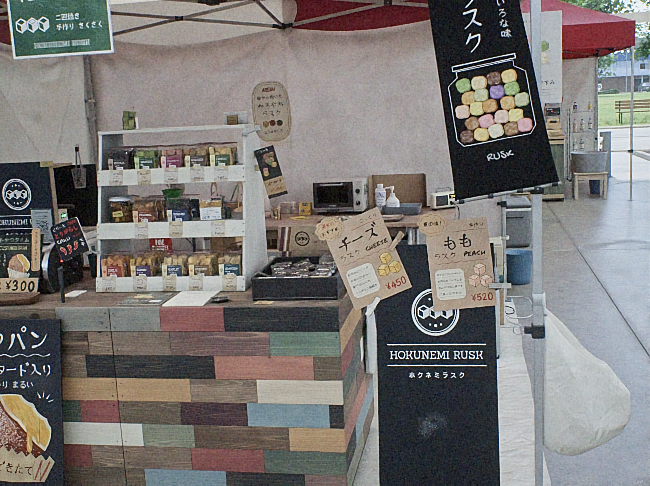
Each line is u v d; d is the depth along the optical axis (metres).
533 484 2.972
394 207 5.161
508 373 4.165
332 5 5.562
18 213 3.382
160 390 2.863
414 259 2.723
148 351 2.844
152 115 5.900
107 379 2.894
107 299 2.973
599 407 2.509
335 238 2.769
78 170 4.899
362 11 5.542
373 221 2.751
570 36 10.050
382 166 5.666
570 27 10.031
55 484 2.873
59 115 5.526
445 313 2.694
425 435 2.678
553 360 2.537
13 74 4.998
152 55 5.859
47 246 3.139
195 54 5.798
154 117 5.900
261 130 3.027
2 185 3.373
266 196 5.611
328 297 2.788
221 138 5.830
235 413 2.825
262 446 2.828
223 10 5.702
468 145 2.458
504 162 2.447
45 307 2.899
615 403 2.503
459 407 2.665
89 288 3.181
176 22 5.789
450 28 2.406
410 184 5.500
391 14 5.518
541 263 2.502
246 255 3.018
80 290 3.153
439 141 5.554
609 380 2.500
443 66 2.430
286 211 5.578
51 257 3.109
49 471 2.877
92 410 2.927
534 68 2.403
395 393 2.703
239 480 2.869
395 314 2.721
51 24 2.660
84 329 2.874
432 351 2.692
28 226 3.385
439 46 2.421
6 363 2.905
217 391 2.822
